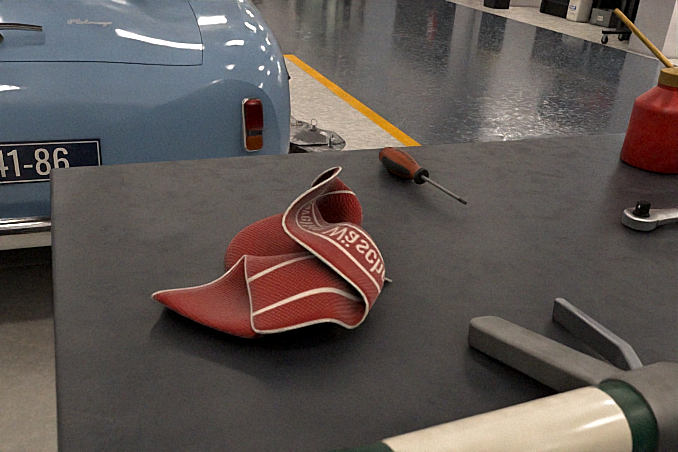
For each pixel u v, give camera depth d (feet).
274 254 1.594
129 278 1.575
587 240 1.963
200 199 2.026
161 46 5.533
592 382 1.189
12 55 5.020
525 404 1.047
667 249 1.947
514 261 1.804
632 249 1.929
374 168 2.392
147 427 1.134
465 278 1.696
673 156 2.532
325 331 1.435
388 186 2.241
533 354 1.281
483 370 1.350
